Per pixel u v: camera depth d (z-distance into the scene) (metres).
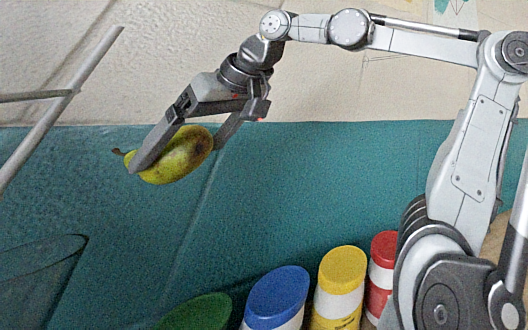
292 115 0.407
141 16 0.329
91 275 0.244
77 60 0.282
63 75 0.272
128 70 0.305
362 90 0.506
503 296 0.127
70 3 0.293
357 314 0.293
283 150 0.383
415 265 0.148
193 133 0.234
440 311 0.132
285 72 0.422
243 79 0.229
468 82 0.748
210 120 0.339
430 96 0.625
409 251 0.154
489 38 0.231
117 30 0.232
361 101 0.496
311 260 0.361
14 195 0.232
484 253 0.476
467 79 0.750
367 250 0.414
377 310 0.317
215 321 0.237
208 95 0.211
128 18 0.320
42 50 0.269
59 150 0.256
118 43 0.307
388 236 0.395
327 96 0.455
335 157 0.429
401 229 0.181
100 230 0.256
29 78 0.258
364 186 0.445
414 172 0.522
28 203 0.235
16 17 0.265
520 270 0.129
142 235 0.272
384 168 0.481
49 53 0.271
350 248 0.358
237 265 0.311
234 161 0.341
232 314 0.295
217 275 0.297
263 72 0.237
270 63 0.252
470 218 0.167
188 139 0.227
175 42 0.342
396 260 0.154
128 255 0.262
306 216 0.374
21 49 0.261
